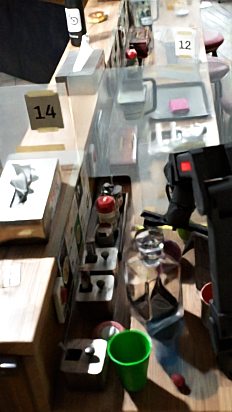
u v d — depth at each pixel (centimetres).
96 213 156.0
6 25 479.3
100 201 139.0
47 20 433.2
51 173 124.2
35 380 97.8
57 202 125.9
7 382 98.9
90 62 182.7
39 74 478.5
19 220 110.3
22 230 111.7
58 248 112.3
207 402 101.6
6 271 107.5
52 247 112.6
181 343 113.8
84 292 120.8
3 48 501.2
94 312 120.2
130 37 286.4
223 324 100.0
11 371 92.3
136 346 105.6
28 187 121.2
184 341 114.2
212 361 109.2
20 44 477.6
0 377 93.5
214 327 101.6
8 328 94.9
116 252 130.6
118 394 105.0
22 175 118.3
